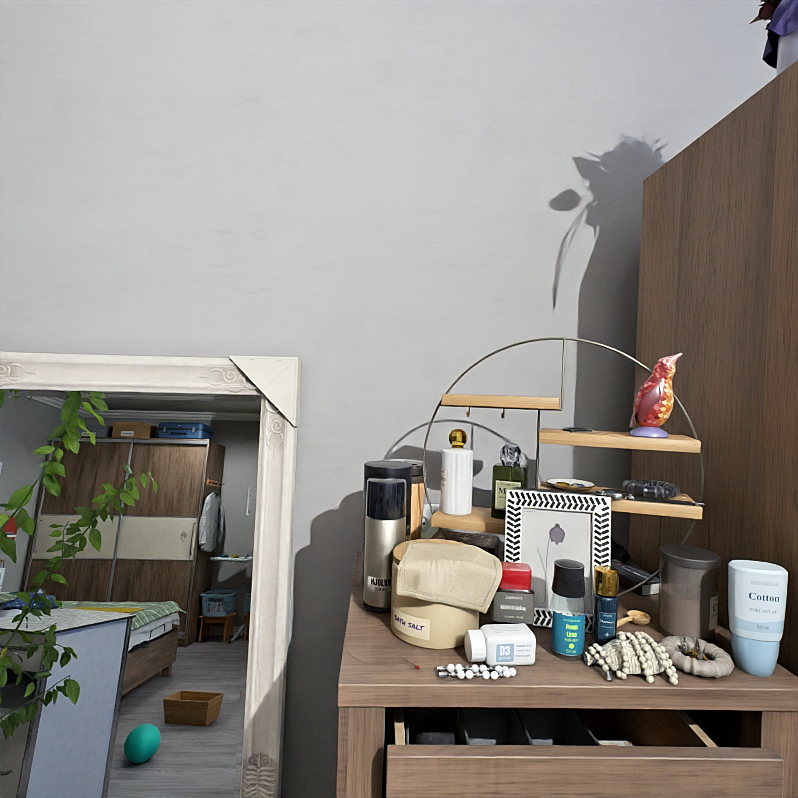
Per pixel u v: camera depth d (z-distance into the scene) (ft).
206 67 3.541
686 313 2.668
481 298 3.649
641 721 2.473
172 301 3.570
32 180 3.516
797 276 1.967
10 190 3.512
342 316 3.616
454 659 1.936
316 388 3.621
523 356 3.671
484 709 2.505
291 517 3.386
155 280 3.562
